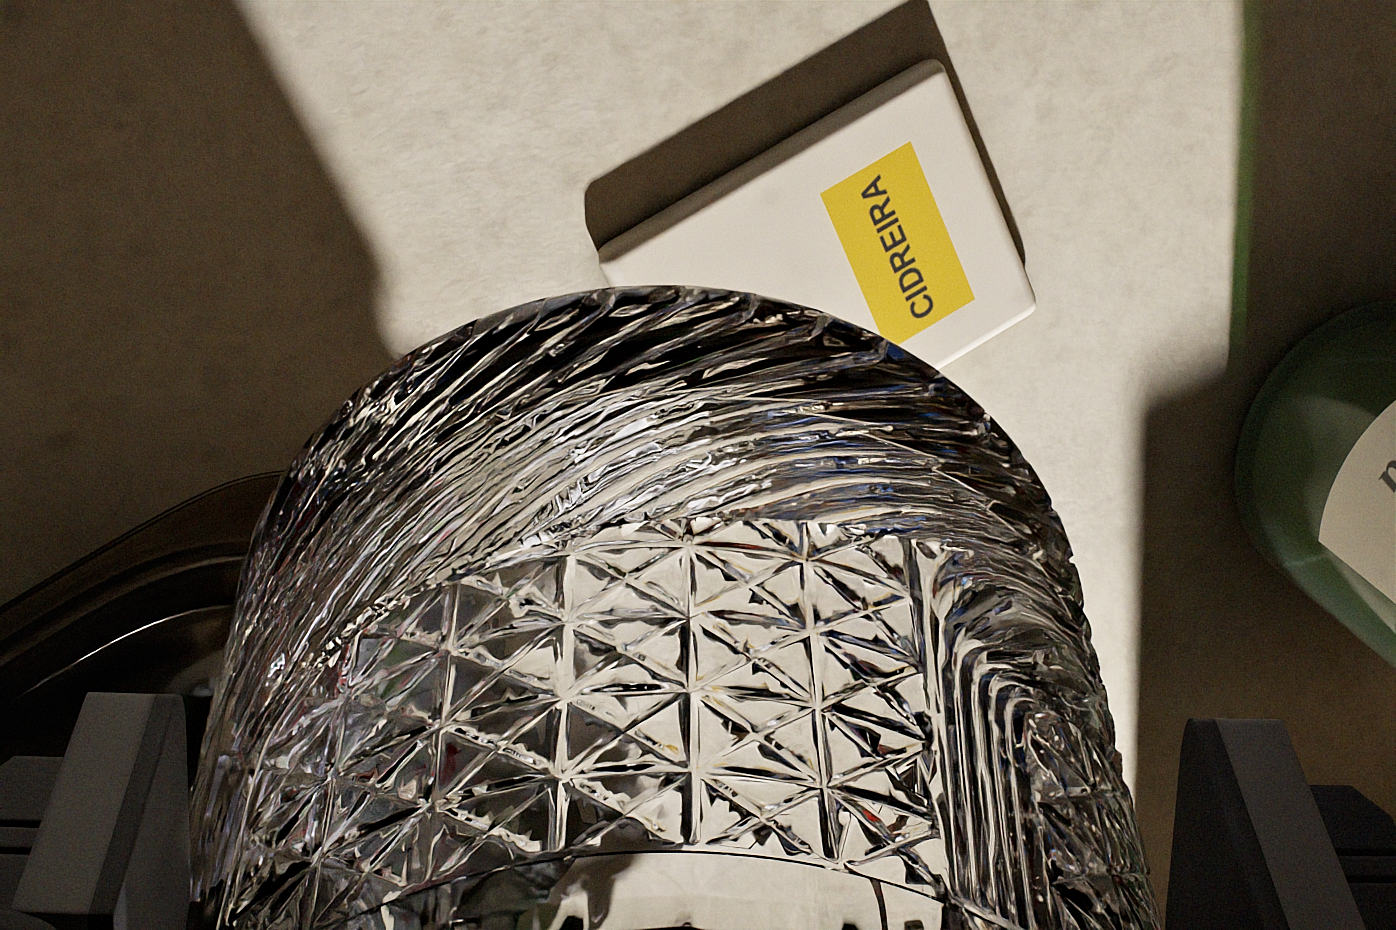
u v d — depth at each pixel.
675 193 0.514
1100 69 0.535
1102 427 0.562
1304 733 0.606
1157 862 0.604
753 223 0.515
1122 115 0.540
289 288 0.495
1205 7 0.539
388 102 0.490
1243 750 0.247
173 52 0.474
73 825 0.229
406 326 0.505
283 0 0.478
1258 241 0.560
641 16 0.500
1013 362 0.550
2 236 0.474
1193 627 0.586
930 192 0.525
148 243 0.483
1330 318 0.572
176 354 0.492
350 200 0.493
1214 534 0.580
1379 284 0.574
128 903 0.225
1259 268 0.562
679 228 0.511
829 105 0.519
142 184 0.480
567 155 0.504
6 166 0.471
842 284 0.526
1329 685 0.604
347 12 0.482
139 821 0.230
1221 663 0.592
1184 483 0.573
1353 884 0.237
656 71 0.505
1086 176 0.542
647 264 0.511
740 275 0.518
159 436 0.496
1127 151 0.543
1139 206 0.548
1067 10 0.529
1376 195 0.566
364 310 0.501
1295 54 0.549
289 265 0.493
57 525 0.495
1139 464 0.568
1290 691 0.601
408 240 0.499
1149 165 0.546
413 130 0.493
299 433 0.504
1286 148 0.555
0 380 0.482
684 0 0.502
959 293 0.534
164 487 0.499
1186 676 0.590
